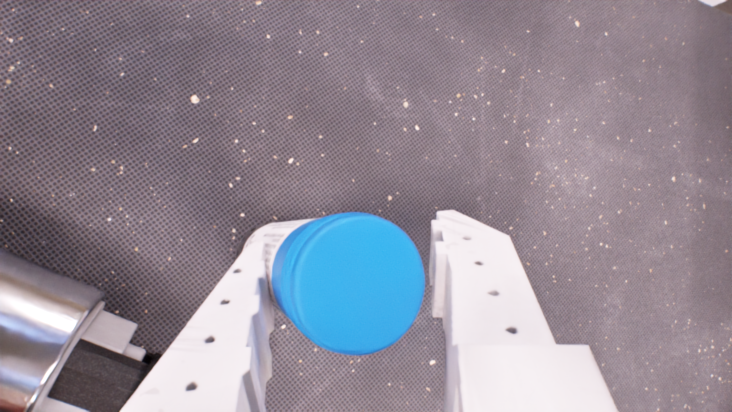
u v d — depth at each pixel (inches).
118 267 6.01
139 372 4.82
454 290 3.45
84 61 5.99
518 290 3.43
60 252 5.79
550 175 8.64
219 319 3.34
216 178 6.50
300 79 7.01
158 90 6.29
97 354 4.69
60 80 5.88
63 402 4.69
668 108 9.89
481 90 8.18
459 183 7.92
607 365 8.92
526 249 8.36
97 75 6.03
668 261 9.66
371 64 7.44
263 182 6.74
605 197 9.11
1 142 5.62
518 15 8.56
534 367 2.32
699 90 10.28
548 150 8.65
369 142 7.36
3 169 5.61
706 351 9.95
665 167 9.77
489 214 8.11
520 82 8.50
